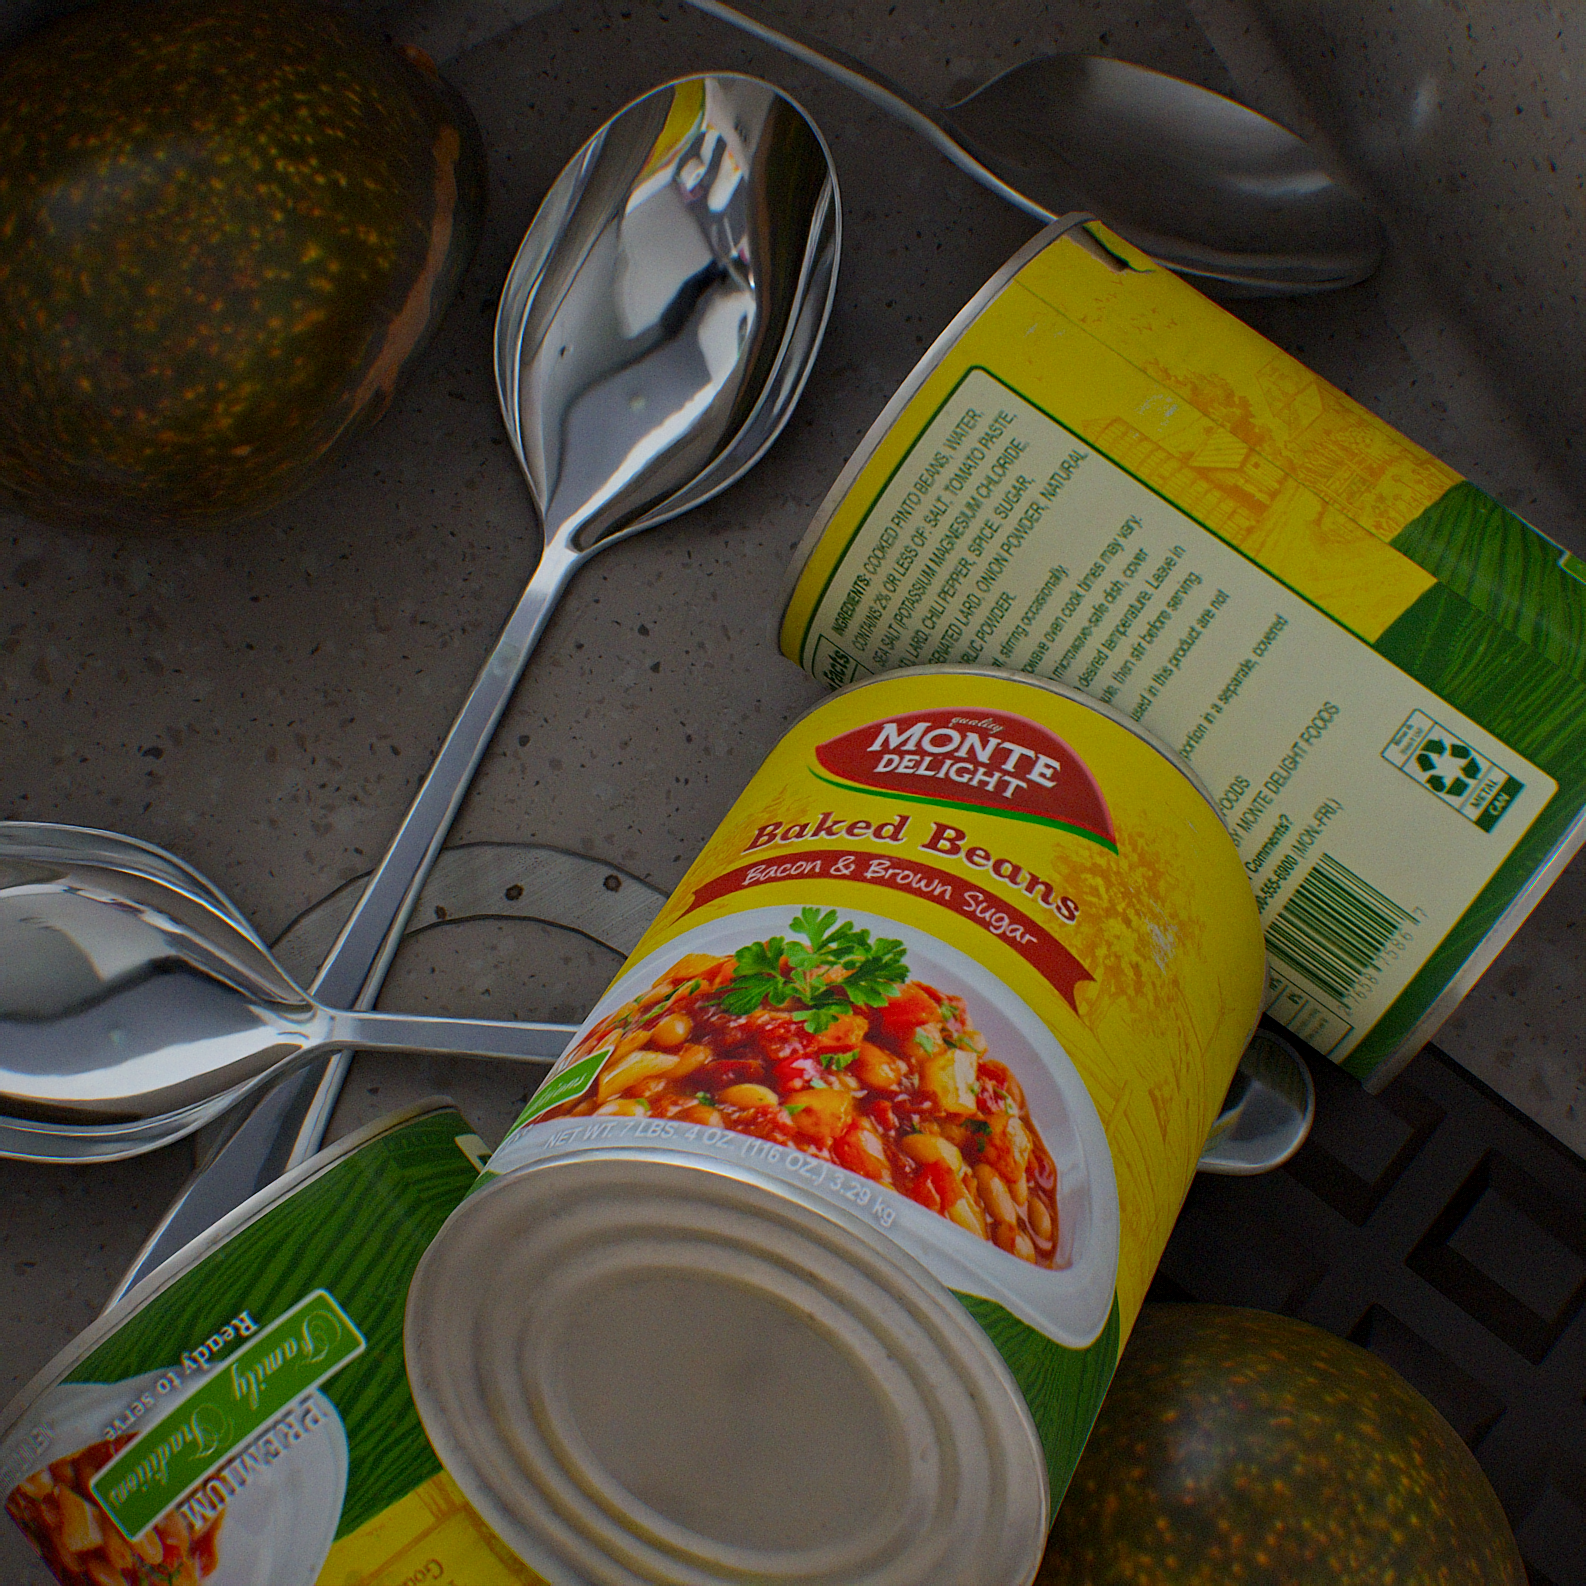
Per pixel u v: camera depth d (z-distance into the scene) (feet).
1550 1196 1.451
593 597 1.535
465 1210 1.093
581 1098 1.104
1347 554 1.292
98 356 1.308
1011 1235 1.079
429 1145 1.287
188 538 1.447
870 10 1.610
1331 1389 1.225
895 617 1.331
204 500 1.374
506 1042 1.454
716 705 1.522
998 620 1.309
